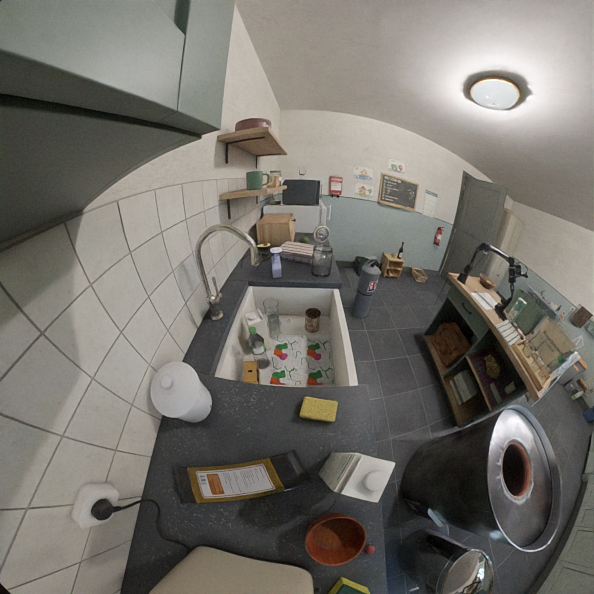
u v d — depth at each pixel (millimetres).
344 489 102
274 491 174
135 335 256
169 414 214
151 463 140
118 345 195
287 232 1174
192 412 257
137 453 122
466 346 1079
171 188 330
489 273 2234
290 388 434
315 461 258
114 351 179
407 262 2855
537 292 1091
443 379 1090
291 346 816
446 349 1206
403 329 1795
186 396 258
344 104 1110
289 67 469
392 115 1100
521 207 1268
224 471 195
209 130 80
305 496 174
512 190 1107
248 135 494
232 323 663
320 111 1378
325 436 317
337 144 1726
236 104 459
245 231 1104
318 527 95
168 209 348
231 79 291
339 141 1692
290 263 1028
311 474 227
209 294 572
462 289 993
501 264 2035
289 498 167
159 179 272
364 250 2758
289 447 289
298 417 362
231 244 891
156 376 275
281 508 141
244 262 1031
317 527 95
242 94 451
